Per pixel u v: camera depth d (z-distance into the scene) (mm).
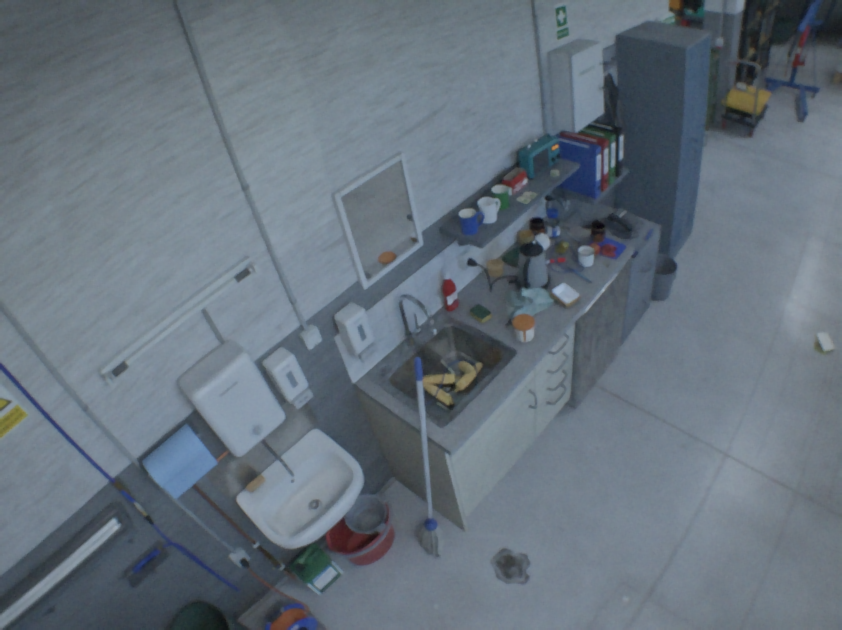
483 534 2629
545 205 3018
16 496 1314
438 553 2570
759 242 3836
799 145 4921
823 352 2891
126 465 1626
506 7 2085
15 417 1244
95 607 1694
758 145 5017
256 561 2370
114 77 1124
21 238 1105
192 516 1922
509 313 2503
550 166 2631
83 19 995
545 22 2328
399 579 2521
